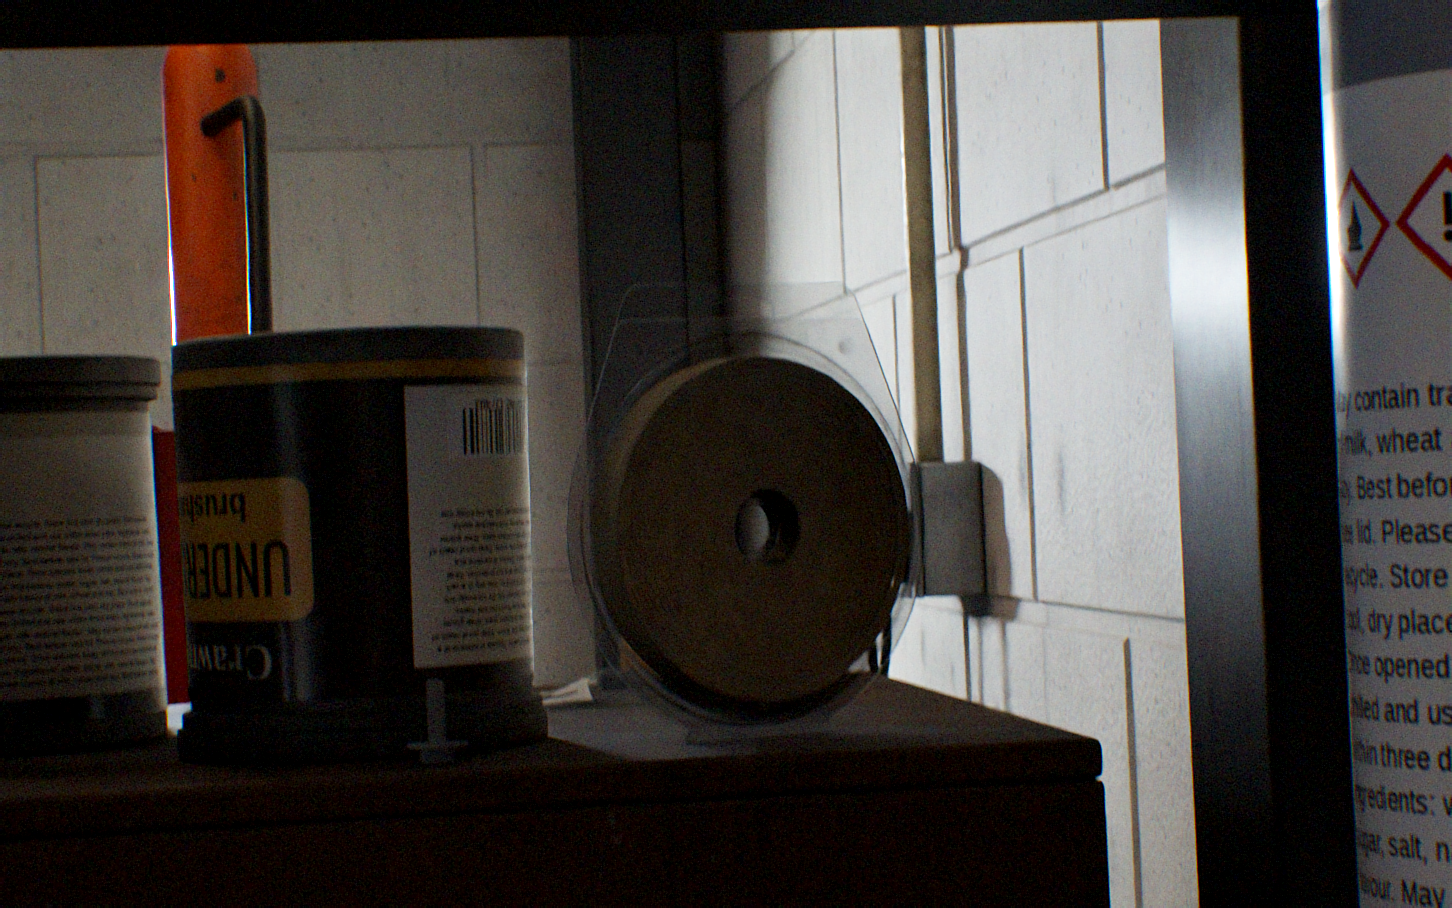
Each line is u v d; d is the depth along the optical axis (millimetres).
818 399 1043
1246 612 1006
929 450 2231
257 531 1016
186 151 2202
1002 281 2085
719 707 1041
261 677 1017
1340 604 986
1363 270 486
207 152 2199
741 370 1029
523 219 3475
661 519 1013
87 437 1113
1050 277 1948
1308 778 985
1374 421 485
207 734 1027
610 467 1015
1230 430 1014
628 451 1010
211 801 947
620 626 1021
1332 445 987
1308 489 986
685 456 1017
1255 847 1008
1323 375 987
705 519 1021
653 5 645
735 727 1081
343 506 1011
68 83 3424
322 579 1011
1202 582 1054
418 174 3463
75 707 1105
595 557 1017
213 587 1028
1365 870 494
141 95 3433
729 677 1023
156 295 3431
